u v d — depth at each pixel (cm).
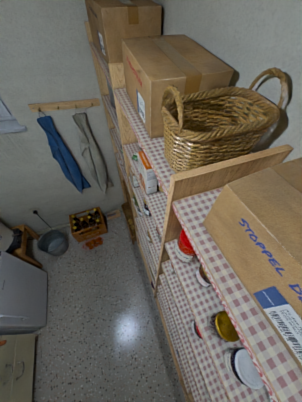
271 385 26.7
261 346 29.0
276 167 31.5
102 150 178.5
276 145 50.5
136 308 199.2
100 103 145.2
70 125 150.4
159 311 190.5
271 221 25.1
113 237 247.4
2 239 175.9
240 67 55.4
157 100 51.1
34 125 142.2
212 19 61.3
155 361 175.8
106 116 151.8
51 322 191.4
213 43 63.2
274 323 29.2
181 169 48.4
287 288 24.6
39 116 133.8
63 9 104.3
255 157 43.9
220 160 48.0
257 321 30.9
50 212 222.9
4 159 155.0
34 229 238.0
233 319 31.5
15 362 146.9
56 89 129.5
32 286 179.2
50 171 177.6
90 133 154.4
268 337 29.7
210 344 51.8
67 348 180.0
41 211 216.4
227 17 55.9
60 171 181.3
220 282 34.0
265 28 46.5
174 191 41.9
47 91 128.7
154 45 62.7
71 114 144.4
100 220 253.7
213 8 60.0
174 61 54.8
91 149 164.9
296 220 25.3
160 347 181.5
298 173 30.7
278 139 49.6
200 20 66.6
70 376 169.3
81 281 213.8
